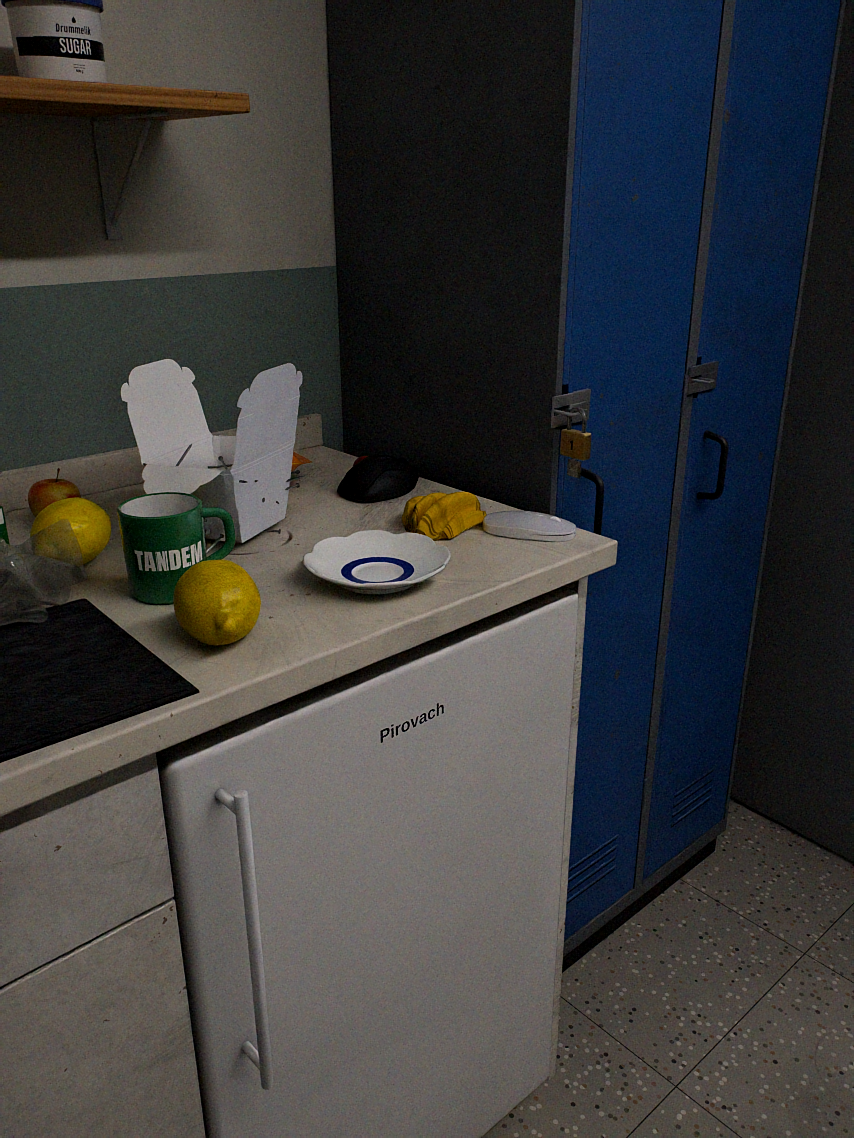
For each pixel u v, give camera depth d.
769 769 2.011
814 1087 1.446
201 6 1.198
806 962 1.676
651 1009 1.580
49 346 1.188
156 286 1.259
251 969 0.858
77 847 0.742
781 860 1.926
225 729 0.828
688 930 1.746
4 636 0.861
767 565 1.891
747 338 1.448
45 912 0.739
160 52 1.180
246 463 1.026
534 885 1.226
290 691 0.820
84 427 1.247
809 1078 1.460
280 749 0.858
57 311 1.182
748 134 1.300
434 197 1.247
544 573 1.019
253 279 1.353
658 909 1.796
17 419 1.186
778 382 1.551
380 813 0.978
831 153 1.600
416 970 1.100
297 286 1.405
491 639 1.021
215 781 0.817
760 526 1.653
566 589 1.111
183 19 1.187
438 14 1.163
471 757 1.056
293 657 0.827
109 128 1.164
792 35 1.303
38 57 0.973
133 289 1.239
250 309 1.363
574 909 1.588
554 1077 1.461
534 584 1.012
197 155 1.248
